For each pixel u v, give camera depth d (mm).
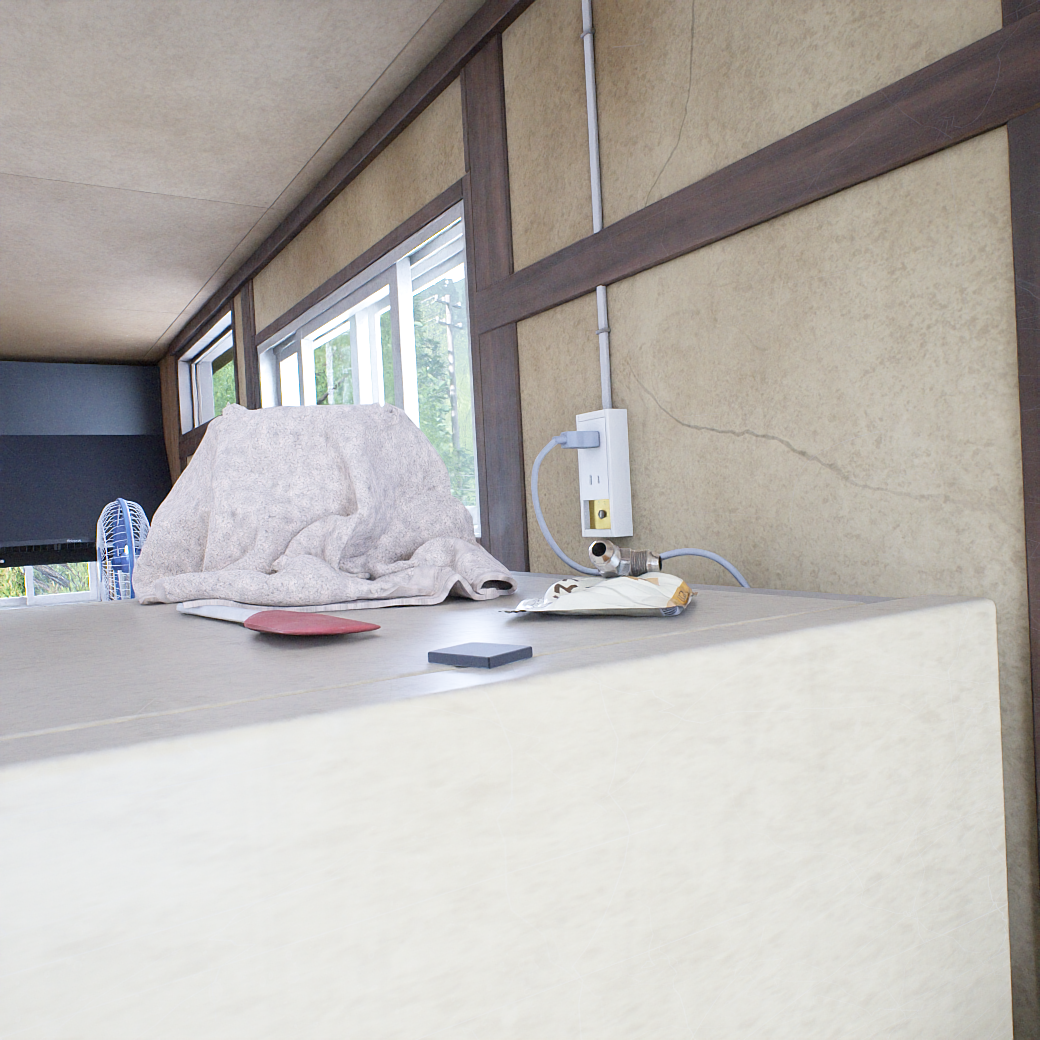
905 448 631
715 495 799
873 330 648
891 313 634
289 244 1842
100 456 3115
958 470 597
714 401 794
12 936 257
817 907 437
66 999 264
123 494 3074
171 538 780
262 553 690
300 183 1614
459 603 649
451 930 331
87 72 1181
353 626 477
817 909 437
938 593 615
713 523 803
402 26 1111
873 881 460
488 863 340
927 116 594
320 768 306
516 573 972
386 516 741
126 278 2167
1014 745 574
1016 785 574
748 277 750
